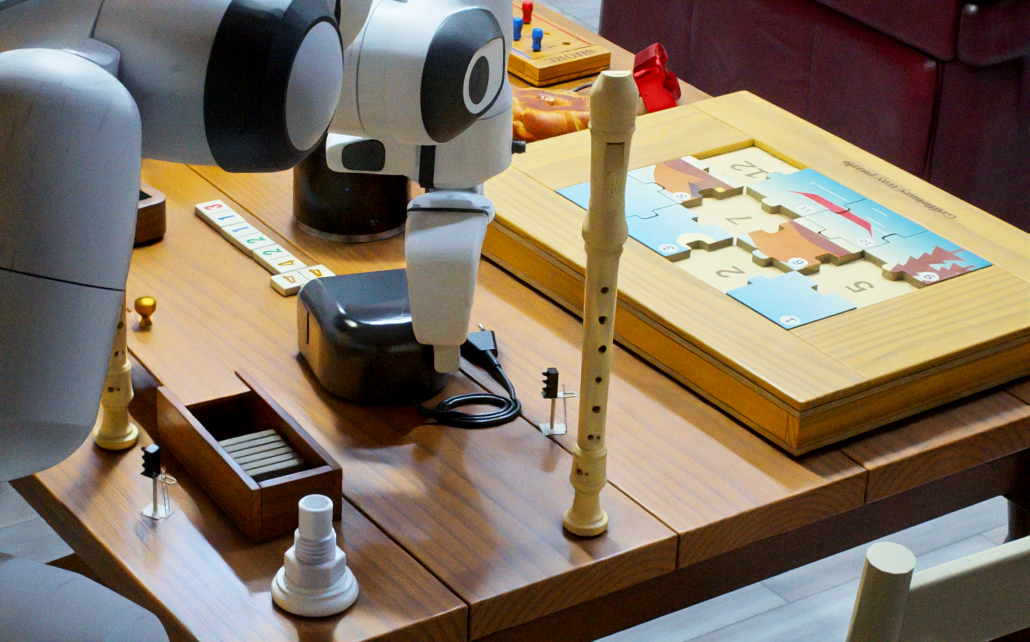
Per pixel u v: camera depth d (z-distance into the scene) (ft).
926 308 6.442
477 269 6.243
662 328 6.352
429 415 6.125
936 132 12.072
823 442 6.083
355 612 5.406
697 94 8.060
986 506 10.660
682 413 6.232
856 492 6.037
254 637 5.308
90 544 5.648
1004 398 6.372
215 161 4.350
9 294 4.044
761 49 12.928
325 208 6.967
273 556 5.585
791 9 12.684
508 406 6.199
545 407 6.228
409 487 5.867
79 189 4.078
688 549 5.778
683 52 13.503
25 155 4.051
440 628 5.427
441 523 5.736
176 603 5.407
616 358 6.469
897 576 4.670
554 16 8.621
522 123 7.552
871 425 6.165
